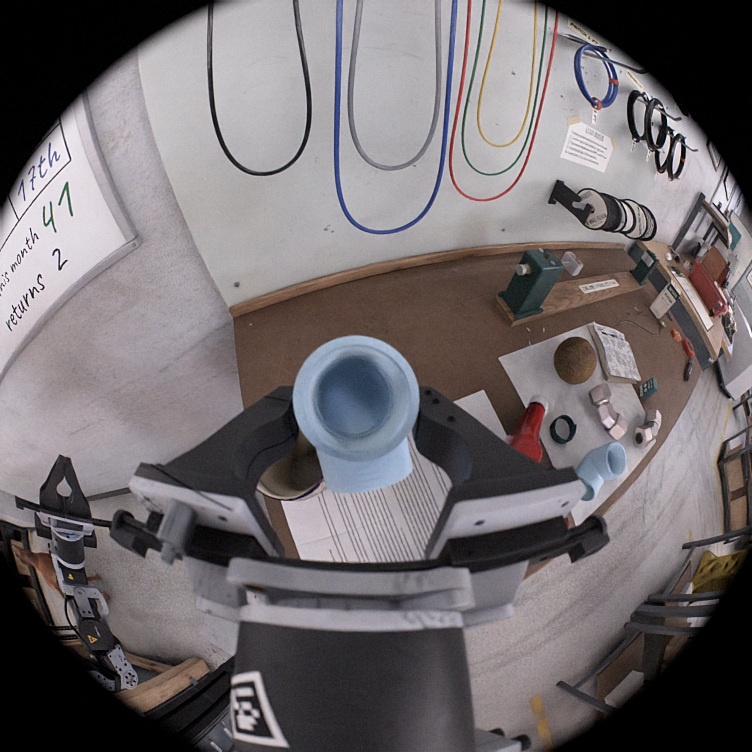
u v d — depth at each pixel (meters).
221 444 0.089
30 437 0.329
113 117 0.075
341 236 0.382
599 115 0.194
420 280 0.466
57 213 0.109
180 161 0.181
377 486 0.131
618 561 0.889
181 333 0.434
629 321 0.456
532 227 0.475
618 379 0.378
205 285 0.377
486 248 0.489
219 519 0.060
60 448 0.468
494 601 0.053
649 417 0.327
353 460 0.110
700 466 1.051
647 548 0.876
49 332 0.228
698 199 0.365
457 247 0.479
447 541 0.066
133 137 0.122
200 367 0.537
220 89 0.125
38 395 0.284
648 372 0.400
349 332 0.414
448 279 0.470
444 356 0.399
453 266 0.487
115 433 0.577
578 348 0.323
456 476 0.103
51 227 0.114
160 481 0.060
